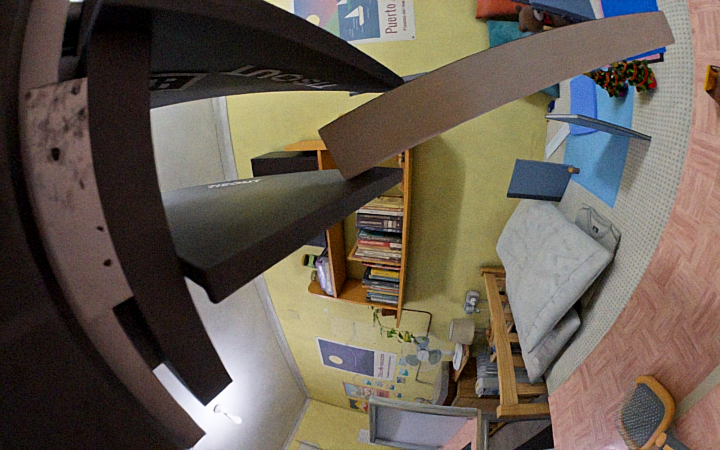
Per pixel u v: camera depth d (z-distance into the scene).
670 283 0.127
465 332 1.452
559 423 0.256
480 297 1.585
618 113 0.417
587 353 0.497
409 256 1.591
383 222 1.280
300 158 1.241
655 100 0.257
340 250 1.613
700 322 0.069
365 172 0.075
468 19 0.880
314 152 1.338
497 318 1.082
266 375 2.248
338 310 2.025
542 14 0.522
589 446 0.158
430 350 1.770
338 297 1.622
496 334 0.996
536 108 0.982
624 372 0.164
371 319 1.968
